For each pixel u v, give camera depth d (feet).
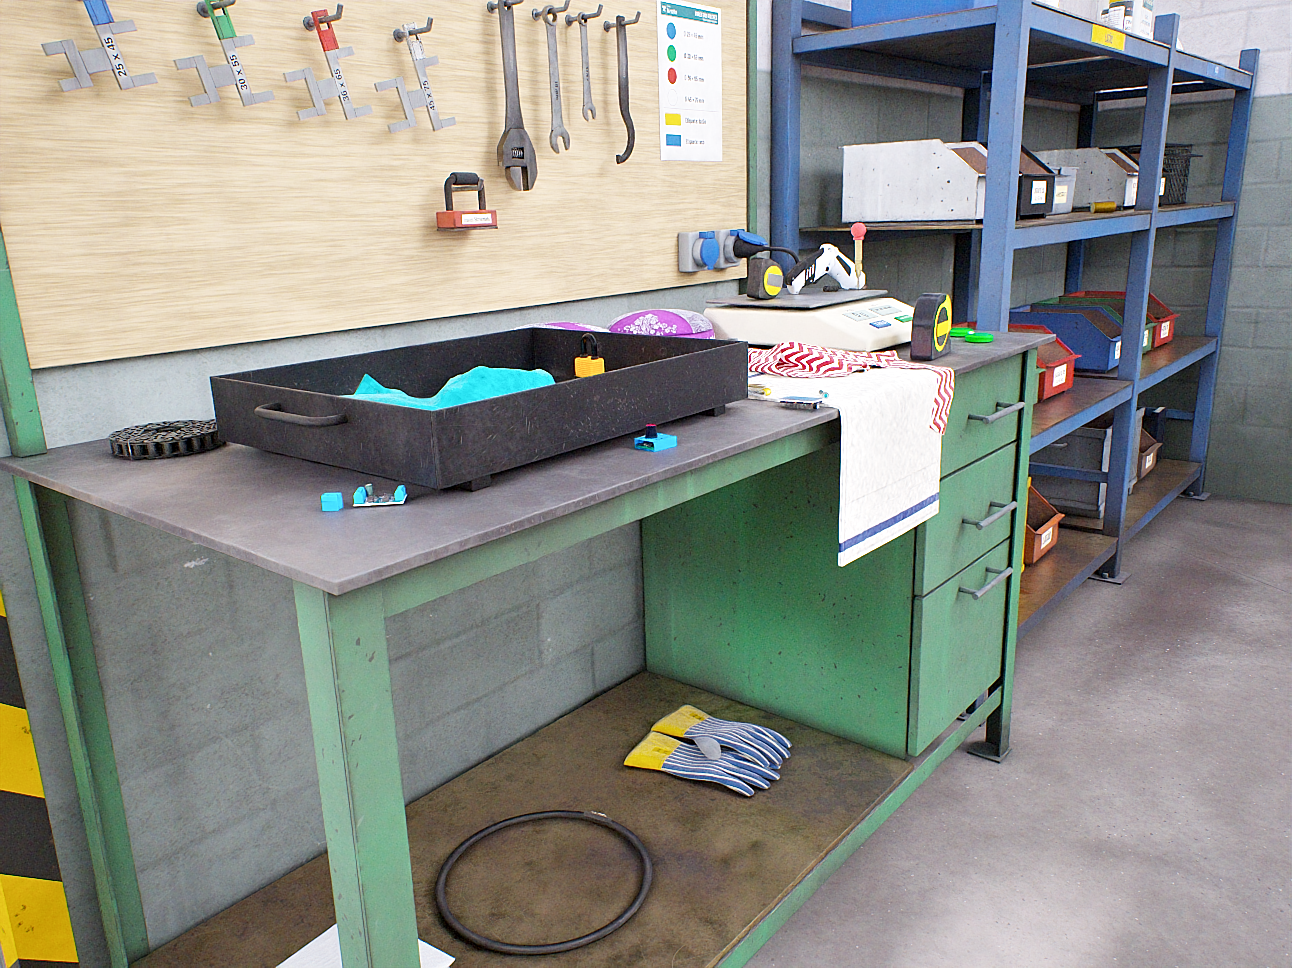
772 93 7.499
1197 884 5.730
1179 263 12.556
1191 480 12.329
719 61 6.860
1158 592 9.834
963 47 8.220
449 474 3.108
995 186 6.609
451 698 5.955
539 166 5.751
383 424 3.194
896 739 5.973
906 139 9.279
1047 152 9.912
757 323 5.979
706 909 4.755
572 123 5.900
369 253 4.976
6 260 3.768
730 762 5.868
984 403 5.921
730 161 7.131
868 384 4.764
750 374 5.166
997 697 6.852
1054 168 8.708
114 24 3.854
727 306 6.272
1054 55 8.952
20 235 3.814
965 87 9.880
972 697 6.511
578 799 5.665
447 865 5.091
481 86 5.353
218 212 4.371
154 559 4.468
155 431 3.921
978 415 5.726
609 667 7.066
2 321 3.786
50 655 4.109
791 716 6.451
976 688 6.544
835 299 5.957
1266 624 9.052
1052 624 9.183
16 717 4.123
